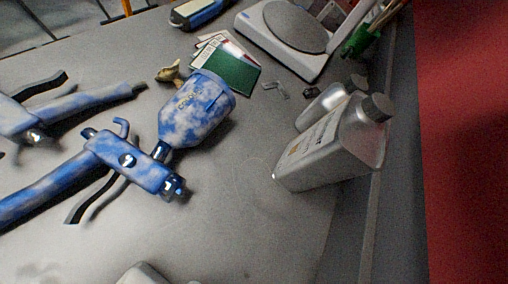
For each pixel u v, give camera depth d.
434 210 0.223
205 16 0.460
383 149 0.208
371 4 0.398
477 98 0.267
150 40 0.391
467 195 0.204
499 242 0.163
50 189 0.205
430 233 0.212
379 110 0.206
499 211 0.175
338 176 0.224
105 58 0.335
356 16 0.426
